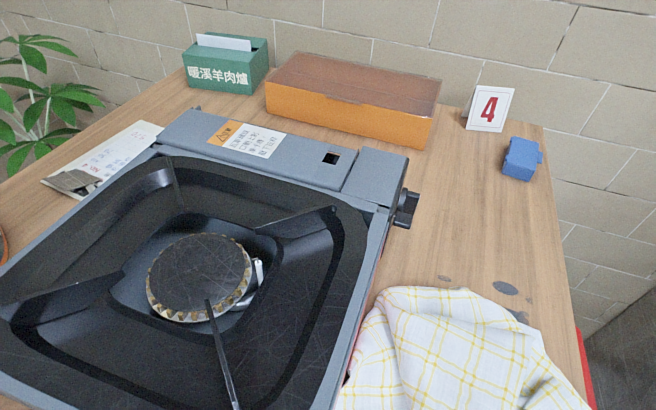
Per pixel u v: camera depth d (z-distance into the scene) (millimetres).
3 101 686
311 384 231
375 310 347
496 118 605
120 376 239
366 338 308
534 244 441
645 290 844
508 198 498
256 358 253
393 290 348
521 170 519
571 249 835
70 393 219
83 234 310
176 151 393
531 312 374
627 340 863
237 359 252
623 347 869
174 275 289
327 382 233
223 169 375
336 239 329
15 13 911
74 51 930
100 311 271
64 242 298
